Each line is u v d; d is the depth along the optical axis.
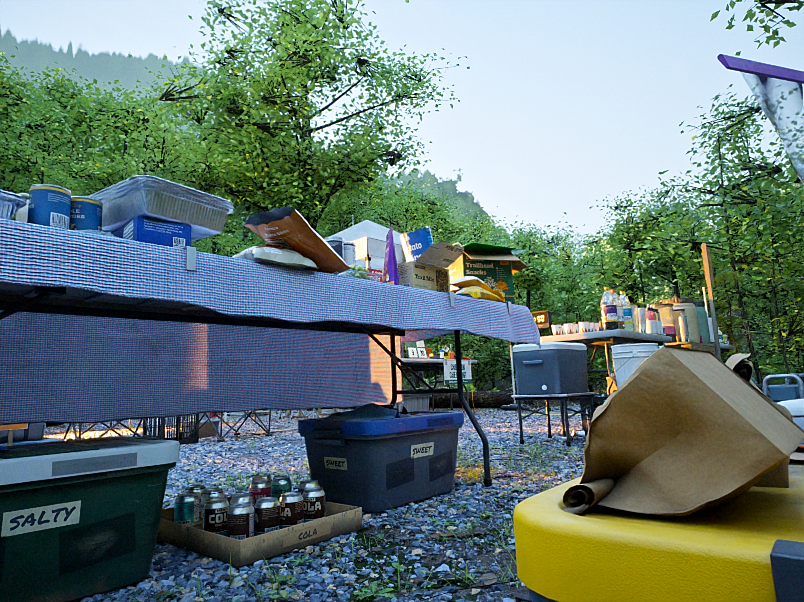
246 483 2.350
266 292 1.380
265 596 1.104
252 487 1.696
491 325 2.169
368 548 1.402
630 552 0.301
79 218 1.199
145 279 1.163
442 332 2.743
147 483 1.212
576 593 0.318
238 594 1.101
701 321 5.614
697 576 0.280
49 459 1.068
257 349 2.246
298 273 1.480
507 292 2.443
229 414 9.039
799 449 0.622
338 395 2.534
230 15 15.194
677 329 5.319
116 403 1.816
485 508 1.674
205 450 4.036
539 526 0.341
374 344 2.767
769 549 0.270
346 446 1.835
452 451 2.082
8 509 1.030
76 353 1.750
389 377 2.817
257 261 1.425
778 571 0.256
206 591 1.127
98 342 1.803
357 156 14.556
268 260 1.407
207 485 2.421
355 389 2.630
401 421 1.843
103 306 1.795
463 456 3.028
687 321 5.301
